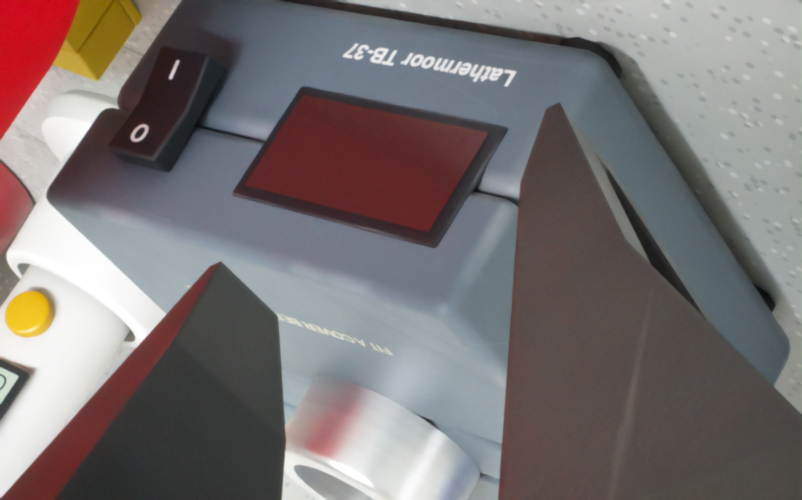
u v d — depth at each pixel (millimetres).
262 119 403
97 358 564
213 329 195
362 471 412
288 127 396
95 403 184
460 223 358
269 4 425
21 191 698
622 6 360
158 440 182
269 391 200
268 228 383
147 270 431
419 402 407
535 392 134
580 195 161
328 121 391
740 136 379
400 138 378
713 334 127
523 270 154
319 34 410
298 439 420
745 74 358
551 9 375
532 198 167
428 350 371
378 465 412
